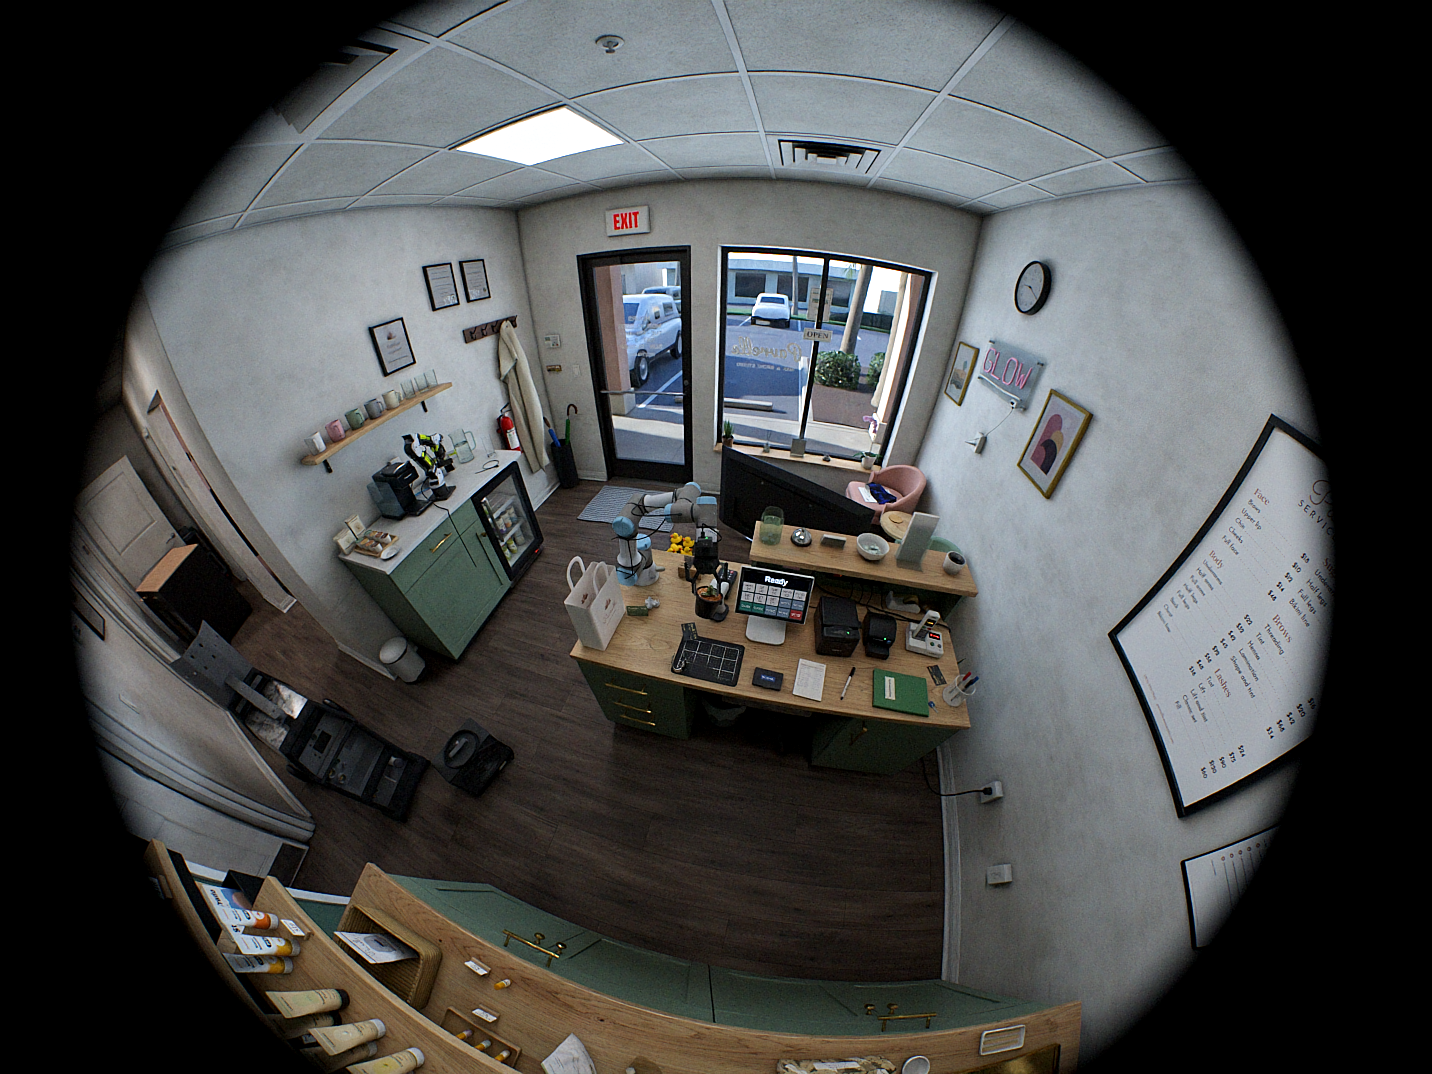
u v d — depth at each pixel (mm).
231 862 595
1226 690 328
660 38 378
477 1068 204
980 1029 329
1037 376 1187
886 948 991
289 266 767
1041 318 1095
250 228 503
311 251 830
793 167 1355
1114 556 784
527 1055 347
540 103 618
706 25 332
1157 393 570
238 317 649
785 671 1229
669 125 916
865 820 1431
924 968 890
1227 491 364
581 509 3270
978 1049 291
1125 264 553
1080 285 804
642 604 1453
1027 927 642
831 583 1522
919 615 1402
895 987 776
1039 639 1114
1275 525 235
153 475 1445
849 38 321
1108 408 792
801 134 937
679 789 1577
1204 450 432
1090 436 896
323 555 1384
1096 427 861
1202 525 446
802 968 975
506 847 1313
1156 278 451
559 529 3049
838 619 1234
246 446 879
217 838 572
